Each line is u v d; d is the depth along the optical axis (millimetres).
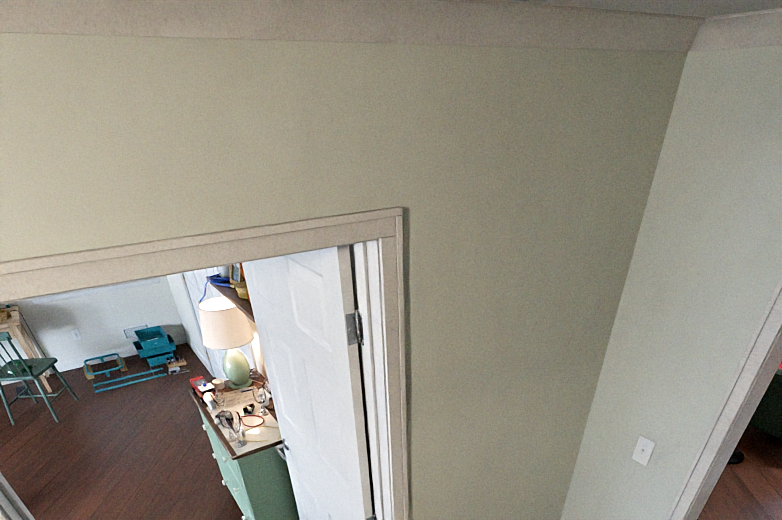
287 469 2720
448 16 895
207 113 805
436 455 1622
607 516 2160
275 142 880
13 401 4363
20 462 3920
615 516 2120
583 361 1798
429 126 1018
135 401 4676
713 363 1529
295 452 2318
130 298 5217
